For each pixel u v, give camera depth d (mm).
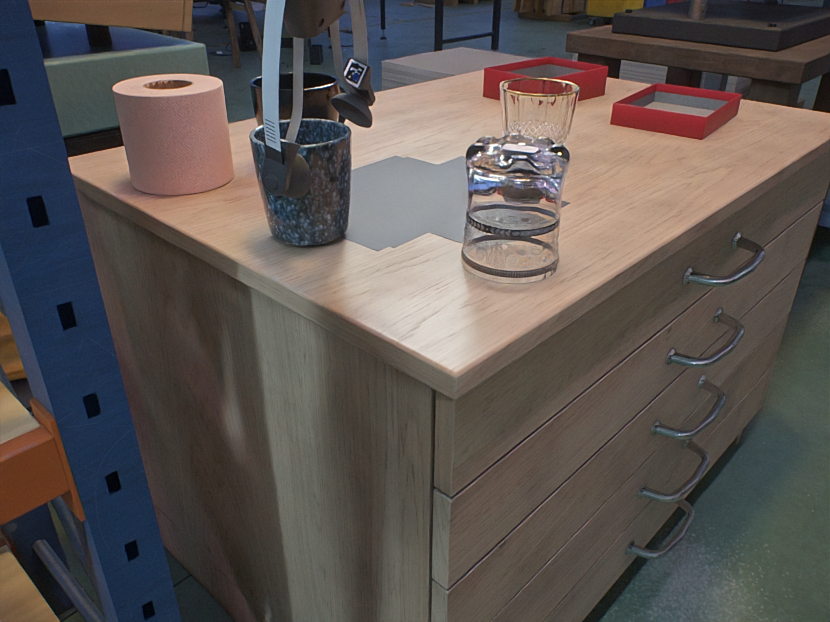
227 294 644
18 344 486
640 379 737
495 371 476
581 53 1474
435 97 1112
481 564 596
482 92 1148
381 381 521
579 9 6878
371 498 593
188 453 869
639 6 6293
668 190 744
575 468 684
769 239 926
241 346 662
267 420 680
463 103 1079
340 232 610
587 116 1017
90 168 785
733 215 780
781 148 884
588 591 859
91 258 468
